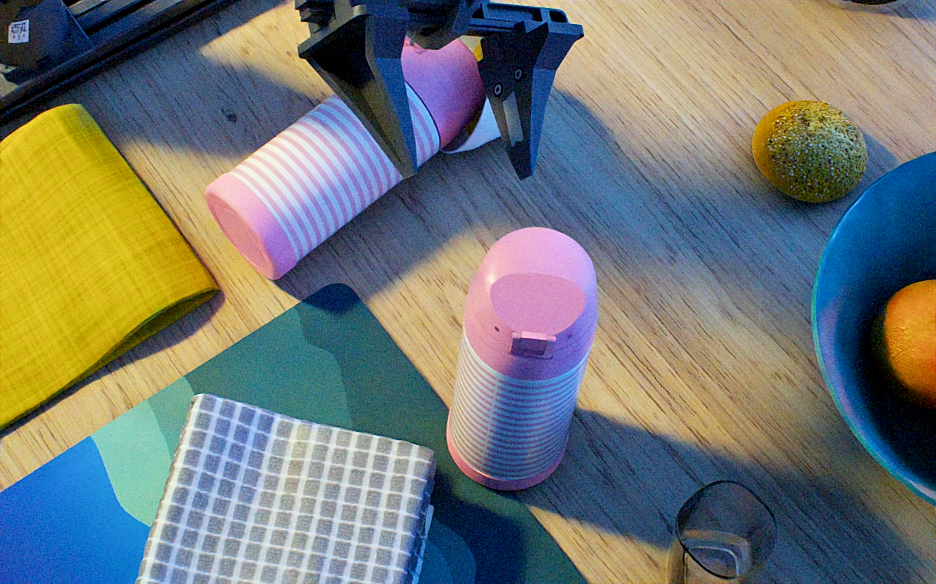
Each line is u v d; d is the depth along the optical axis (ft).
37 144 3.439
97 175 3.423
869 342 3.192
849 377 3.044
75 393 3.266
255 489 2.940
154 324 3.335
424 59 3.376
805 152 3.418
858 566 3.101
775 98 3.626
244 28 3.710
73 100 3.611
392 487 2.946
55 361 3.271
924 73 3.663
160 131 3.572
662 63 3.669
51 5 3.396
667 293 3.386
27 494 3.147
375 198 3.374
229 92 3.623
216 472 2.928
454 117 3.395
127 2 3.612
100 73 3.630
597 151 3.554
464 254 3.427
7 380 3.257
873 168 3.538
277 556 2.858
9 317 3.318
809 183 3.421
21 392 3.247
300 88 3.630
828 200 3.458
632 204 3.489
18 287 3.351
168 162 3.533
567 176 3.522
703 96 3.626
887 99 3.627
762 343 3.331
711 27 3.720
